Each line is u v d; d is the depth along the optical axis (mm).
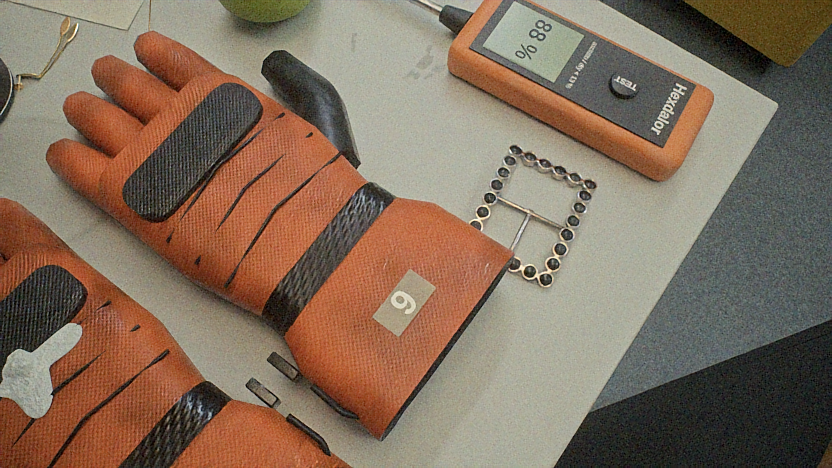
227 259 318
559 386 350
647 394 782
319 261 317
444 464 334
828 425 366
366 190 331
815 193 1379
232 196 329
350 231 321
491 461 335
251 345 355
